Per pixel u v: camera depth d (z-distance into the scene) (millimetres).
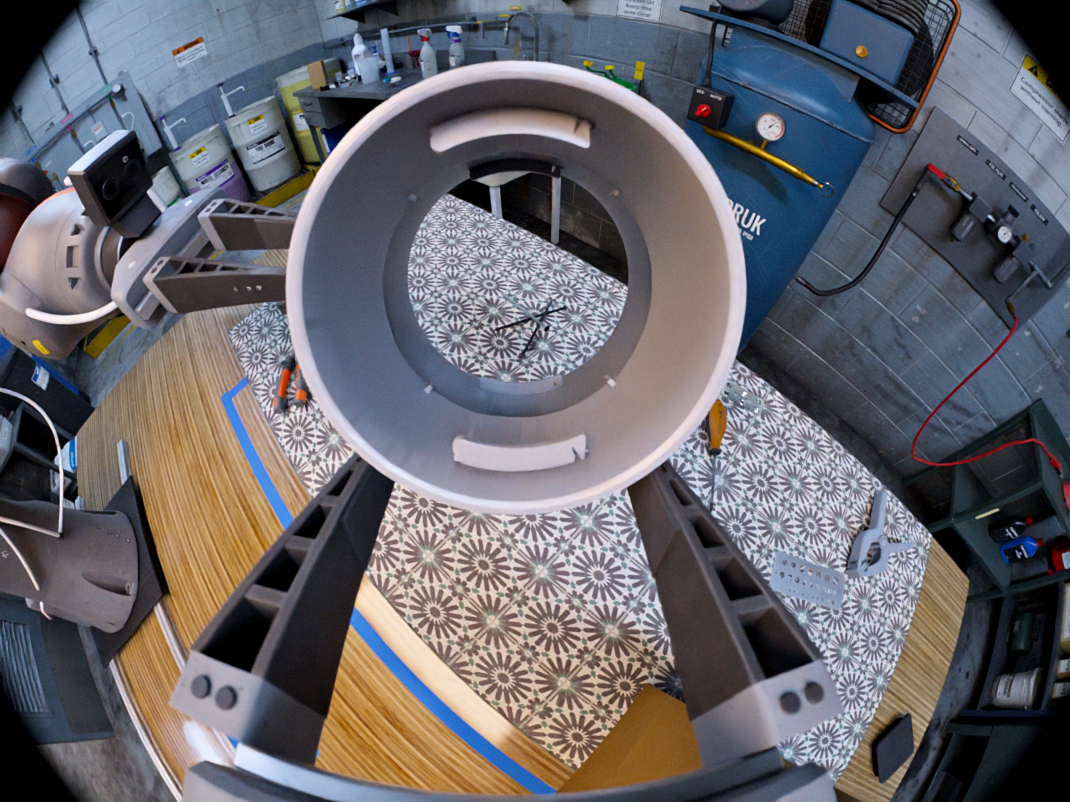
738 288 80
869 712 273
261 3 1198
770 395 562
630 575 421
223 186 1853
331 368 91
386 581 408
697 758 168
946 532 1043
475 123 77
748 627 62
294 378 561
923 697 256
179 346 607
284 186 2250
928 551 395
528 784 280
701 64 604
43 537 170
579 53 1086
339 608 69
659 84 1006
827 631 358
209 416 517
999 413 661
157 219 130
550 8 962
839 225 912
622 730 297
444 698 337
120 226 102
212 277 122
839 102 421
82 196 70
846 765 233
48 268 86
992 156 315
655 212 105
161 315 136
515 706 336
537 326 607
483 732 317
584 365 265
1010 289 464
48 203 78
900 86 389
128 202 99
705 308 95
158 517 409
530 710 333
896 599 363
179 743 217
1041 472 389
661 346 124
